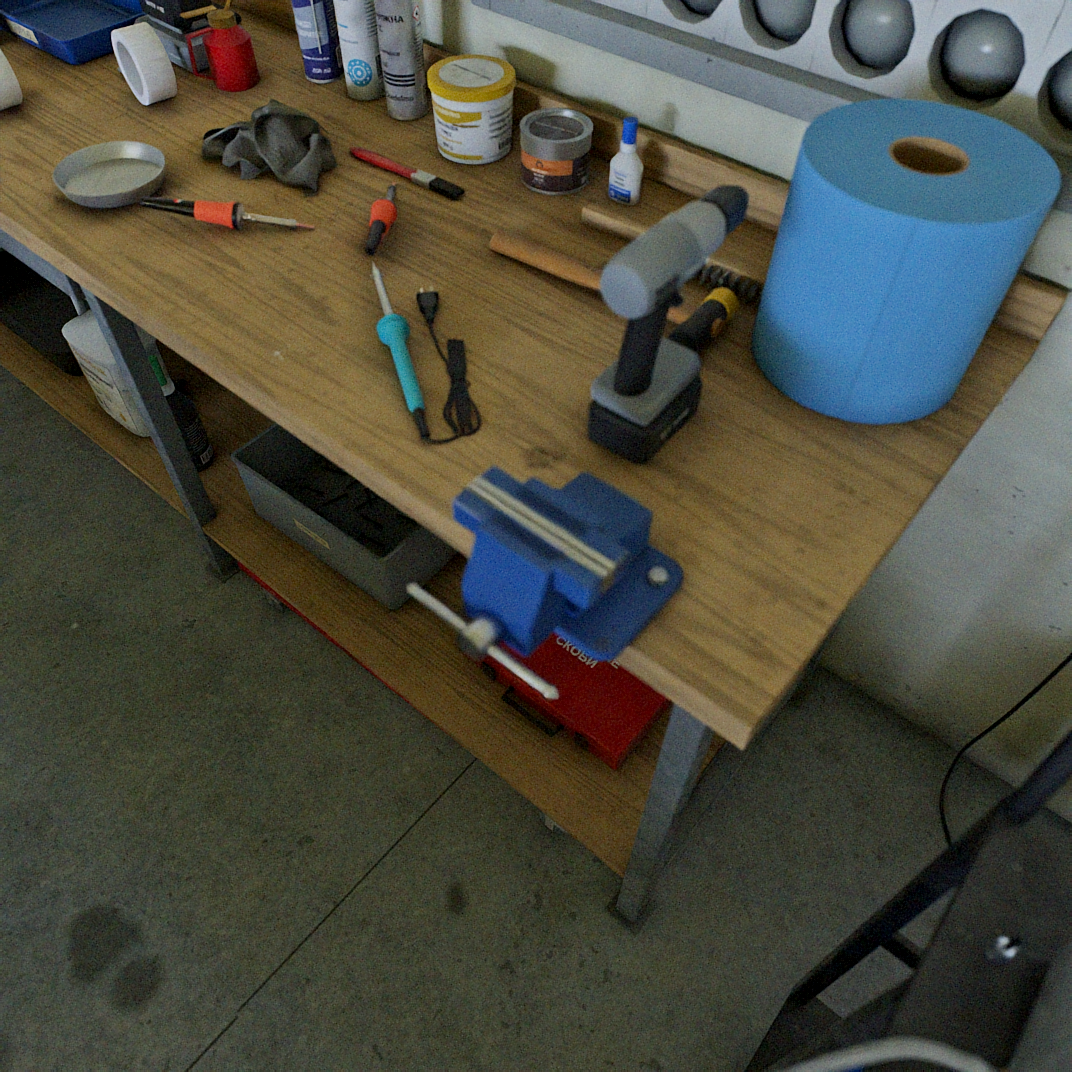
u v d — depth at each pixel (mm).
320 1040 1311
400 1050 1303
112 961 1377
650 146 1219
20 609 1800
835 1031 779
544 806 1370
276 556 1680
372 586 1576
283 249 1135
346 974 1369
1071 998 556
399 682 1508
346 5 1296
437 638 1565
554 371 985
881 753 1614
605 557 661
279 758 1597
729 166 1163
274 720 1645
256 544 1699
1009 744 1517
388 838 1505
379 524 1717
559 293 1079
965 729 1568
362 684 1696
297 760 1595
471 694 1494
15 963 1374
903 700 1633
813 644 758
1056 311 993
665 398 846
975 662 1453
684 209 779
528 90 1302
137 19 1479
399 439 914
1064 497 1164
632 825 1352
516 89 1316
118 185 1209
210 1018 1328
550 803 1373
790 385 950
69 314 2146
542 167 1197
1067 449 1121
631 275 716
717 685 731
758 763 1599
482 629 694
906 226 761
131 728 1632
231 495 1779
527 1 1234
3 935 1400
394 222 1178
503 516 684
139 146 1246
